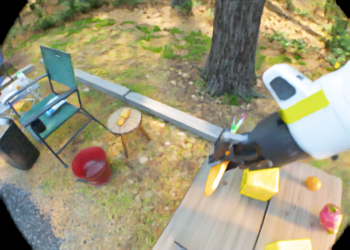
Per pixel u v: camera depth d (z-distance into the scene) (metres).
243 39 1.702
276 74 0.190
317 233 0.480
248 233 0.504
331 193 0.567
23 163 1.413
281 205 0.556
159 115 1.923
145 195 1.353
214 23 1.807
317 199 0.558
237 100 2.077
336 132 0.152
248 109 2.011
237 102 2.060
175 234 0.511
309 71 2.592
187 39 3.373
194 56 2.949
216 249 0.478
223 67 1.964
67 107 1.499
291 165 0.659
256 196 0.557
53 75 1.534
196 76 2.484
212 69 2.070
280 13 5.075
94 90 2.345
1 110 1.490
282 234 0.493
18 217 1.170
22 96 1.629
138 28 4.043
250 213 0.546
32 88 1.697
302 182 0.608
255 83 2.332
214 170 0.318
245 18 1.561
